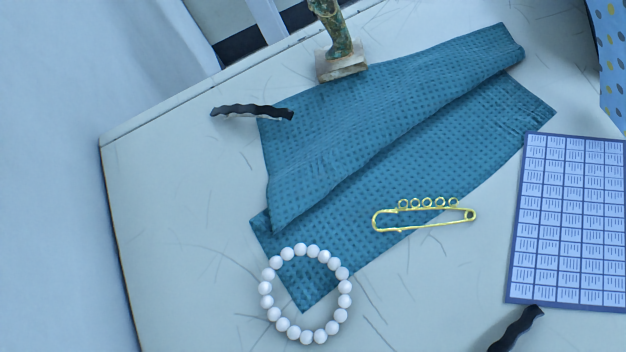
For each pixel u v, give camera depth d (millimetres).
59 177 309
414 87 428
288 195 353
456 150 403
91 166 365
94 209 334
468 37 488
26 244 240
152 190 363
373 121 403
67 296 250
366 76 453
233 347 288
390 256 340
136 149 389
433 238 351
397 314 312
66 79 399
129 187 363
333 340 297
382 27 501
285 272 326
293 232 347
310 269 329
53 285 243
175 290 310
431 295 322
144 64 690
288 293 316
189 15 1495
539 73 463
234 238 341
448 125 420
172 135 401
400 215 361
